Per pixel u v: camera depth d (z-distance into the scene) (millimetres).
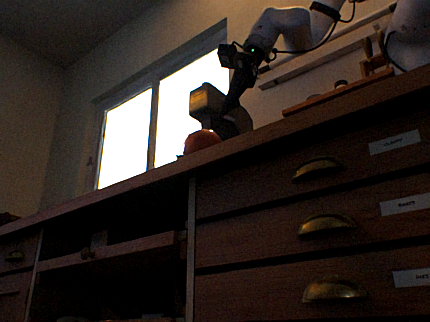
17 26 2760
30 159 2753
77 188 2461
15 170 2647
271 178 749
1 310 1300
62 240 1314
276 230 706
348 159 659
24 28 2777
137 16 2670
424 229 551
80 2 2563
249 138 762
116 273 1252
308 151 715
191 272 804
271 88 1660
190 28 2204
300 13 969
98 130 2628
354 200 630
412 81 588
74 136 2706
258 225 734
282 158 748
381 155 625
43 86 2994
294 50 1051
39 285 1214
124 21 2712
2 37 2832
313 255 679
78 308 1295
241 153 774
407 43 857
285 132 711
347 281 587
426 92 588
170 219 1189
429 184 566
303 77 1568
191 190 882
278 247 692
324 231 644
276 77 1608
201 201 850
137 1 2553
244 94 1754
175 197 1012
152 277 1320
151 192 980
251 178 781
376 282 569
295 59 1573
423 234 550
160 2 2525
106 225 1254
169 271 1211
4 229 1371
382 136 634
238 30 1925
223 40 2113
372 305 563
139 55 2481
